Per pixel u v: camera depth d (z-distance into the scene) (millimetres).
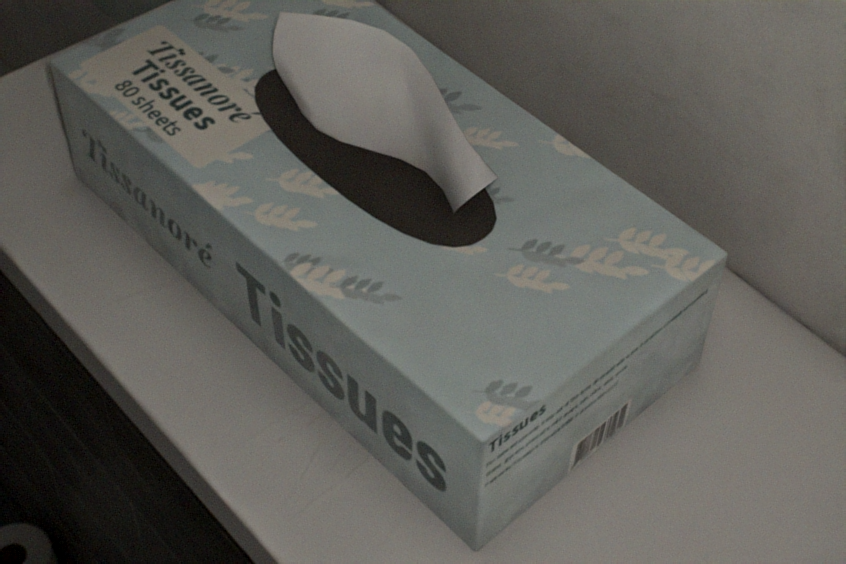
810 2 421
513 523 428
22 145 533
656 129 508
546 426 403
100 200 515
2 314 1545
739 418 461
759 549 426
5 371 1701
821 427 460
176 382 458
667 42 480
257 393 457
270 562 421
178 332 473
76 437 1560
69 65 480
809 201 464
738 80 462
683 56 477
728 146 482
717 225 508
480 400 390
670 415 460
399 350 400
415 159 452
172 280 490
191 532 1349
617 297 419
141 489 1428
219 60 487
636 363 427
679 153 505
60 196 515
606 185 453
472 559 418
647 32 486
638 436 454
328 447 444
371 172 451
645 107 507
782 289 497
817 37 426
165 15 503
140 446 1339
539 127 471
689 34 470
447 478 407
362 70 453
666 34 479
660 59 487
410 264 424
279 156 454
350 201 441
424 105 441
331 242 429
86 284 486
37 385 1586
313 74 460
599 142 539
